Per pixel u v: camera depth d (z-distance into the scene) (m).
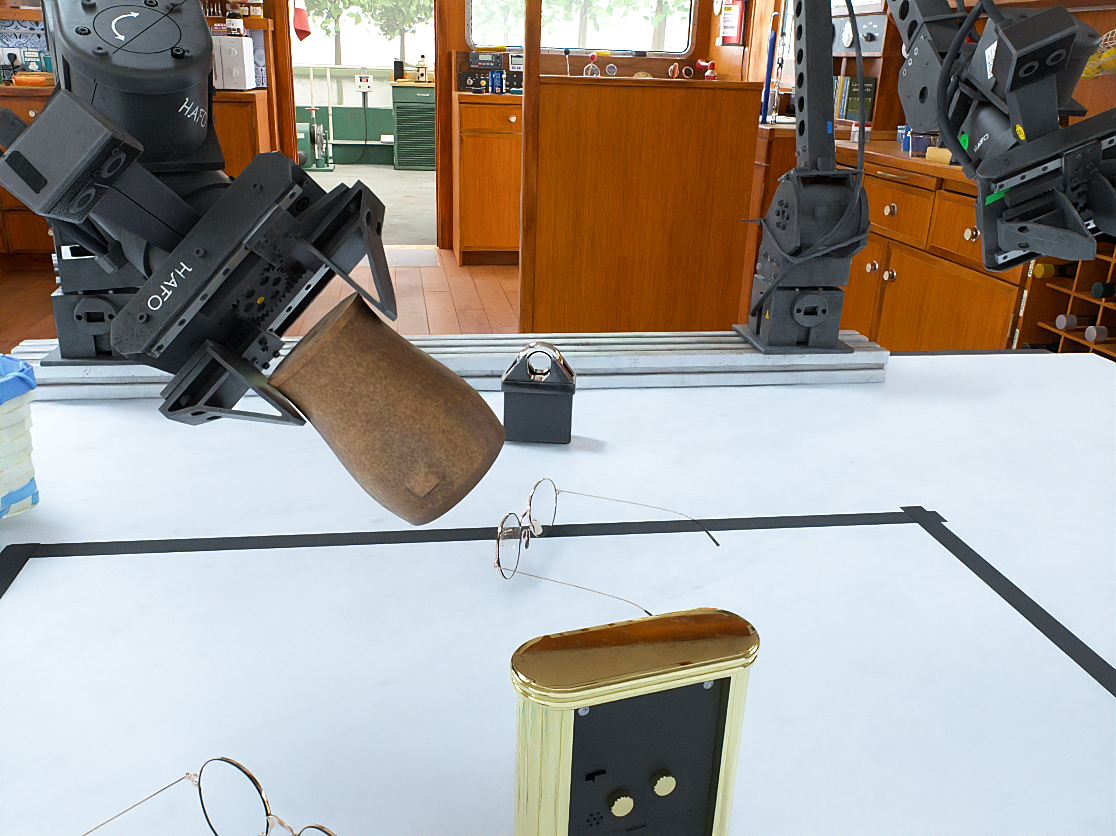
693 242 3.332
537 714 0.350
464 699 0.545
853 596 0.666
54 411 0.950
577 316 3.361
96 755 0.493
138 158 0.418
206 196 0.435
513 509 0.777
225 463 0.845
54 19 0.403
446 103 5.398
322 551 0.702
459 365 1.032
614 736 0.367
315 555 0.696
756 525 0.763
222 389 0.434
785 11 4.747
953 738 0.527
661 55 5.500
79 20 0.391
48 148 0.339
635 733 0.370
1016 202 0.650
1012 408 1.051
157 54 0.393
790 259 1.032
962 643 0.615
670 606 0.646
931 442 0.947
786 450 0.915
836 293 1.073
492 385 1.047
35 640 0.586
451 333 3.972
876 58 3.629
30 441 0.704
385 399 0.423
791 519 0.775
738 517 0.776
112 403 0.977
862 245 1.029
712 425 0.972
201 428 0.920
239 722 0.521
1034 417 1.026
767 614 0.640
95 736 0.506
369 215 0.439
